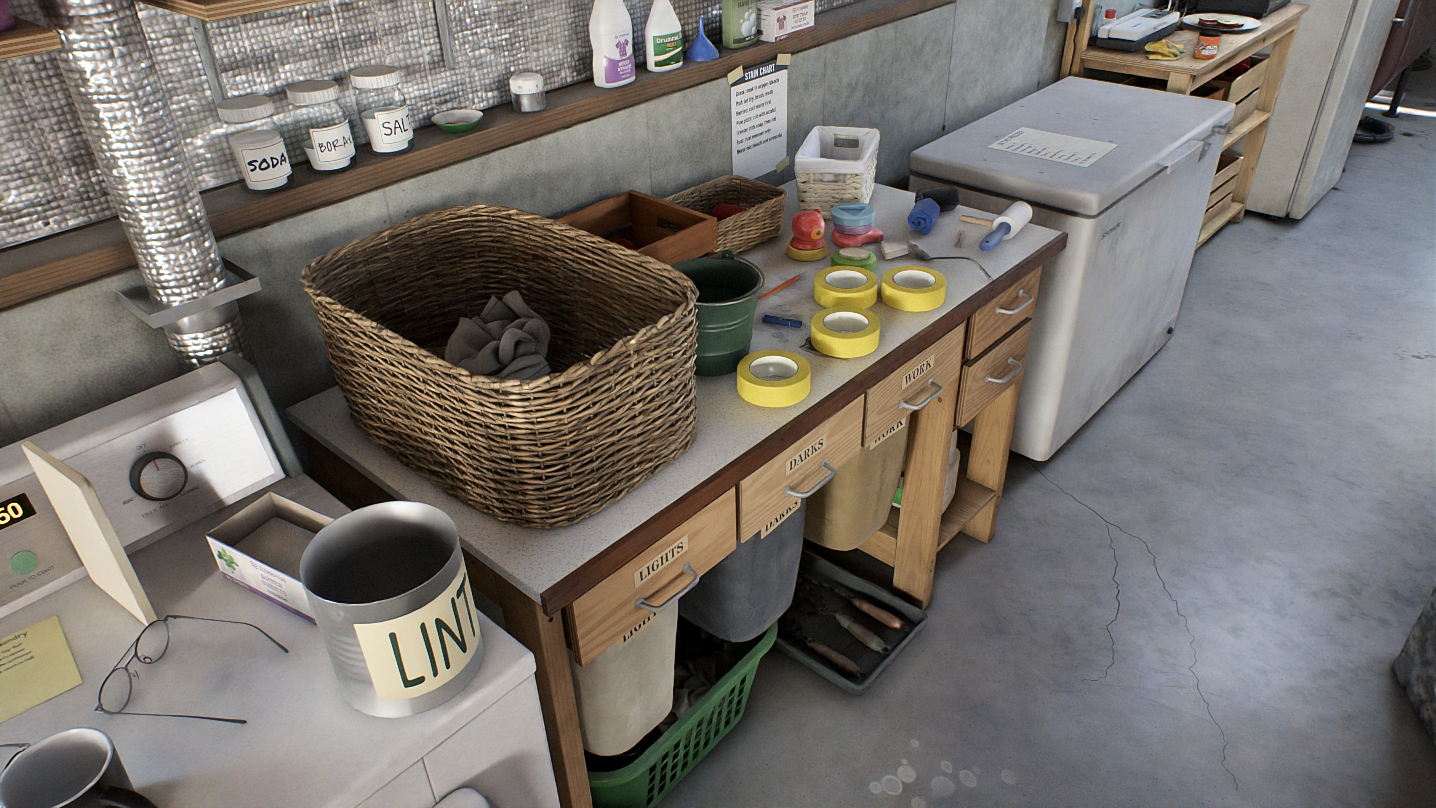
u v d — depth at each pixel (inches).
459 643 39.88
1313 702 82.80
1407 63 176.58
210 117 57.67
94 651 43.35
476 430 48.62
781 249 80.69
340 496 63.62
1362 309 140.49
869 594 94.10
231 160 59.46
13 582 45.48
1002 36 116.82
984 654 88.35
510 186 70.38
